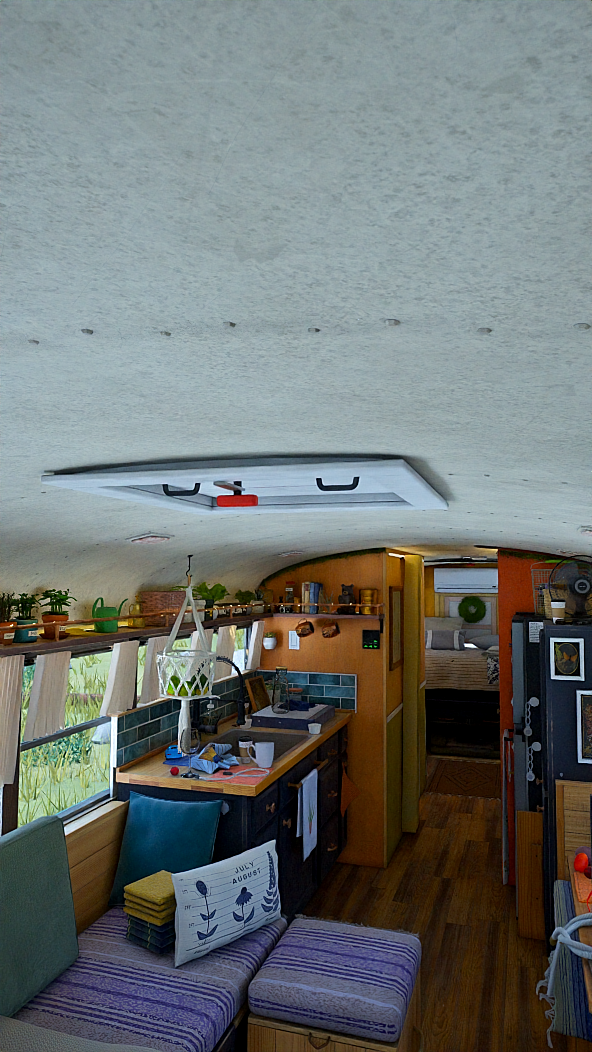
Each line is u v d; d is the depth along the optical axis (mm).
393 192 336
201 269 453
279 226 385
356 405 801
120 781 3022
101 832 2781
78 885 2634
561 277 406
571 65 239
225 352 633
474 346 550
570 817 2992
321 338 572
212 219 384
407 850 4575
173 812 2826
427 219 359
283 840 3211
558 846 2997
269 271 447
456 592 8305
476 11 222
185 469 1237
